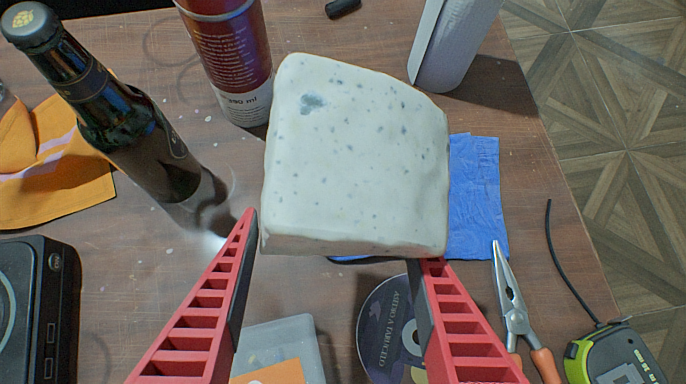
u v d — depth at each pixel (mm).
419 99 164
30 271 343
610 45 1428
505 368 140
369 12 517
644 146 1290
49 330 350
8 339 324
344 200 137
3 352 321
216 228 414
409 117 160
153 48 492
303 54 144
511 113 467
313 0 522
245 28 321
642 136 1301
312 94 142
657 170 1260
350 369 369
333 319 384
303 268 401
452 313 156
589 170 1256
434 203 164
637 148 1287
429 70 443
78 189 424
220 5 291
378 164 146
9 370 316
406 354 372
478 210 419
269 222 130
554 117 1321
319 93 143
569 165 1261
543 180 438
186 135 451
